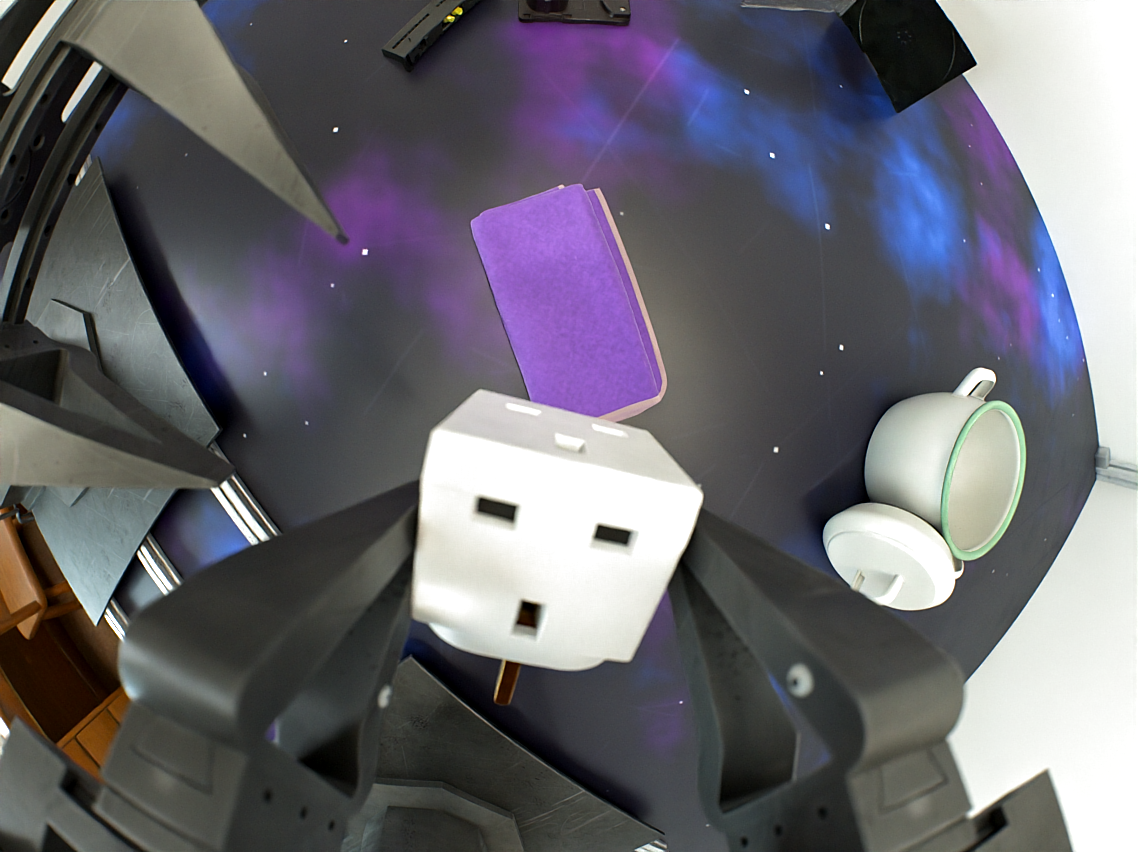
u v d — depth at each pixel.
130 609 0.305
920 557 0.238
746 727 0.064
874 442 0.325
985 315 0.338
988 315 0.338
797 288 0.318
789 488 0.337
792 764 0.062
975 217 0.324
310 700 0.059
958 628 0.386
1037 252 0.337
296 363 0.297
